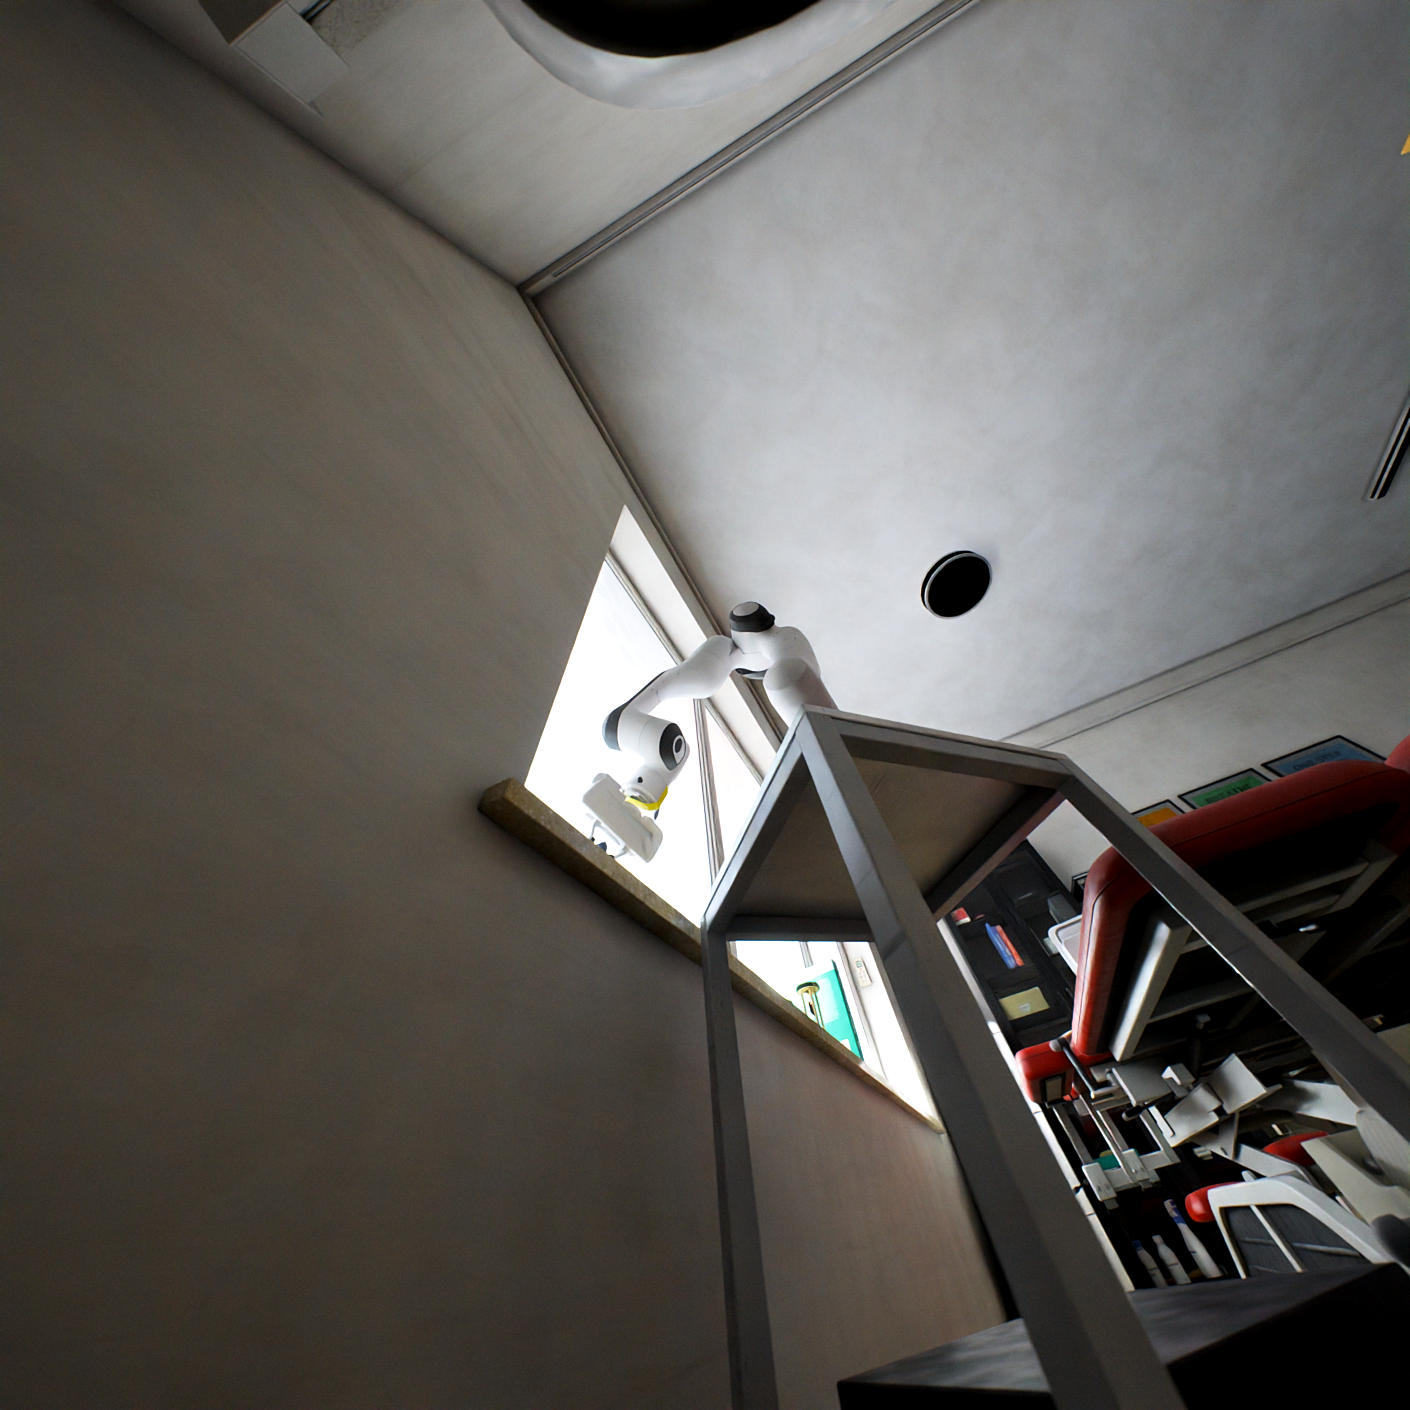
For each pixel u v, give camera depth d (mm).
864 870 316
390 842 349
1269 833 478
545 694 650
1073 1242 174
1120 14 1722
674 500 2509
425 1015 318
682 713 1978
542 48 256
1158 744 3539
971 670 3599
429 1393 239
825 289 2070
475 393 902
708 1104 579
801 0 256
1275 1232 754
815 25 260
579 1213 358
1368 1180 379
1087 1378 151
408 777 388
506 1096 346
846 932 713
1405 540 3484
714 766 2084
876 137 1814
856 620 3156
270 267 510
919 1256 1096
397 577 480
